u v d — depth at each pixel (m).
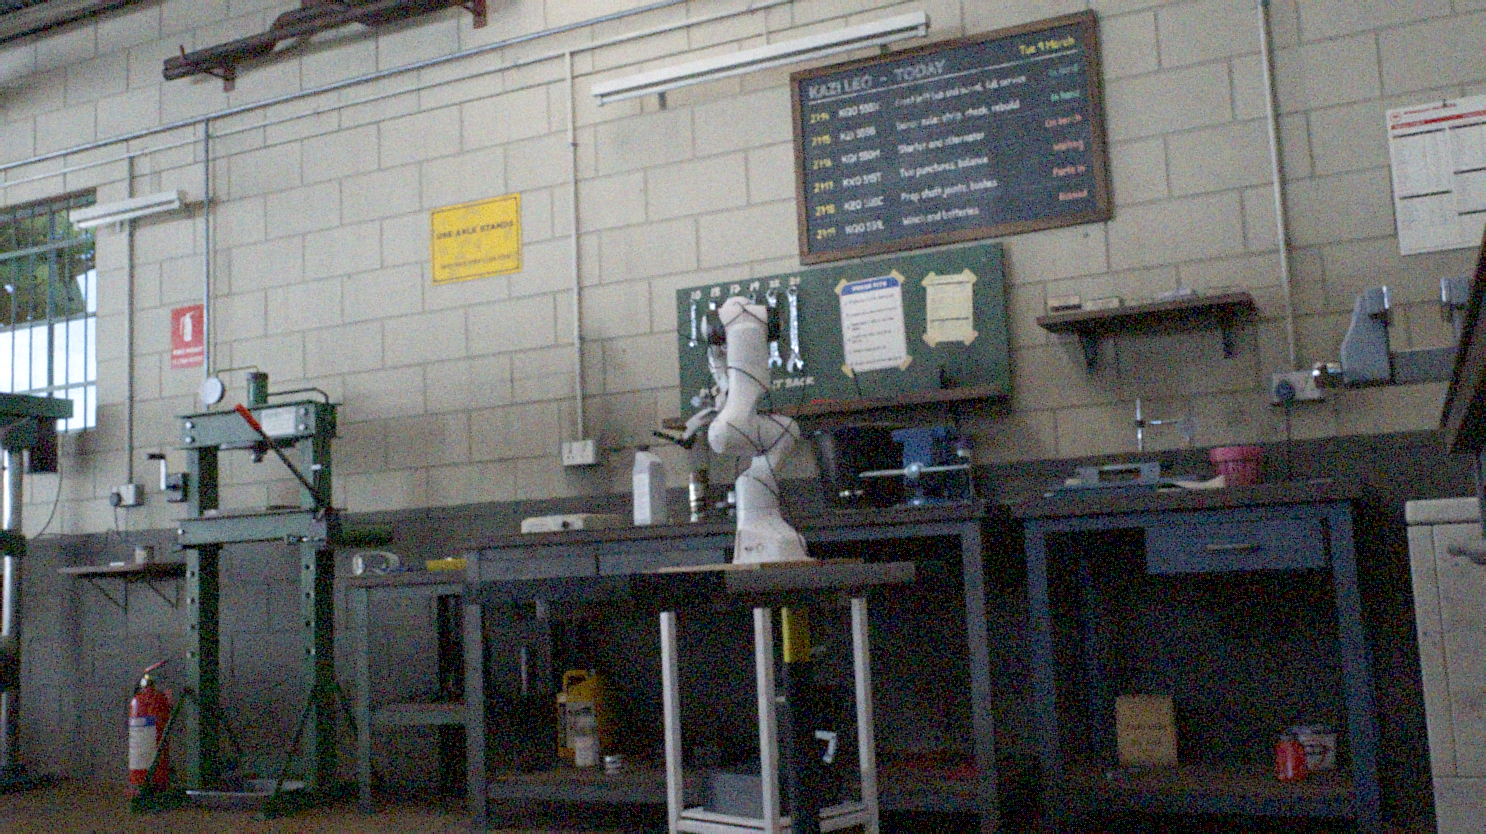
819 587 2.182
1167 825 3.851
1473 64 3.887
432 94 5.471
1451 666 3.257
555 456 5.088
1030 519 3.719
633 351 4.979
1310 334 4.012
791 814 2.434
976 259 4.421
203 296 5.912
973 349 4.400
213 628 5.279
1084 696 4.167
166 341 5.984
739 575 2.045
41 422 6.059
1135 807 3.548
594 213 5.099
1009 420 4.371
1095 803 3.591
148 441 5.981
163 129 6.056
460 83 5.416
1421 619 3.292
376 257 5.524
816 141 4.722
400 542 5.356
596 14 5.169
